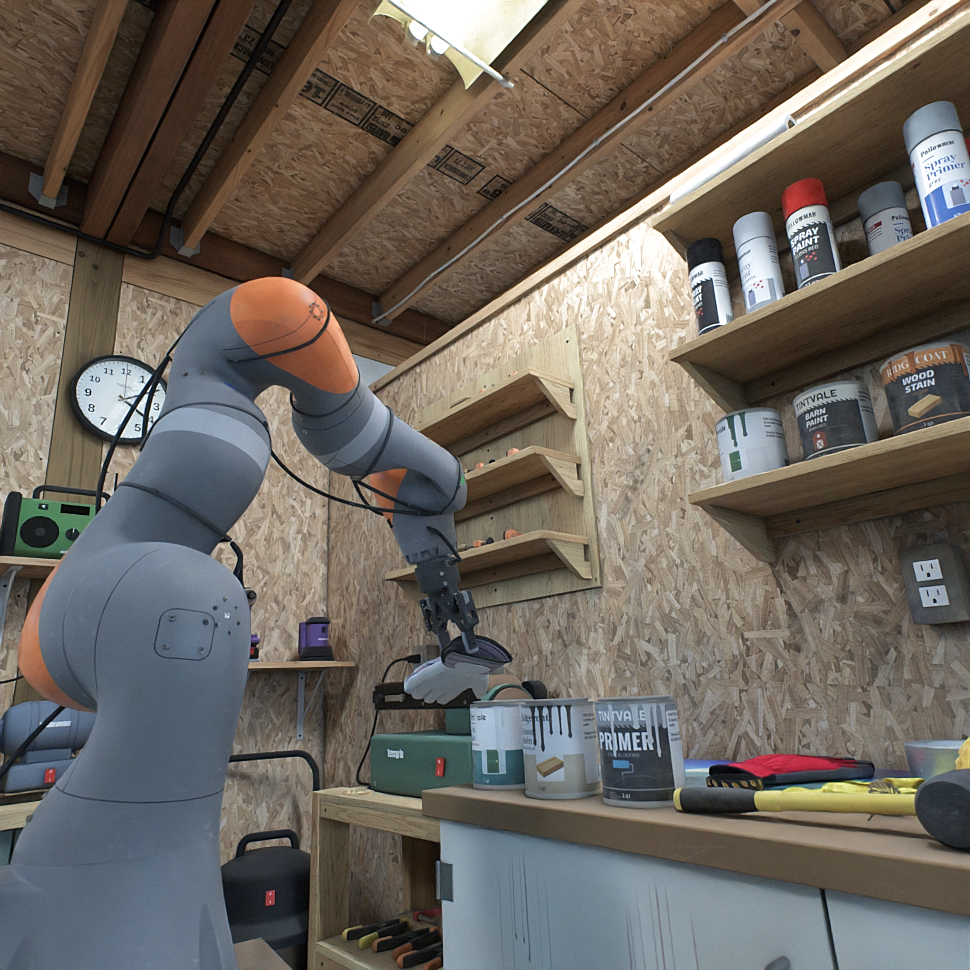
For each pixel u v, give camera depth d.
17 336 2.129
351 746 2.297
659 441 1.514
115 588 0.637
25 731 1.684
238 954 0.804
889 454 0.945
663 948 0.747
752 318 1.120
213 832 0.657
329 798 1.670
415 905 1.805
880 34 1.903
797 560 1.243
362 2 1.777
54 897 0.566
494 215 2.475
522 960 0.895
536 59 1.957
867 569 1.152
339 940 1.622
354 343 2.966
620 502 1.572
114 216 2.264
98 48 1.720
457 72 1.985
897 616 1.108
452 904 1.011
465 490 1.186
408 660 1.966
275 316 0.857
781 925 0.659
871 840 0.629
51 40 1.847
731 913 0.696
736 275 1.411
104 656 0.618
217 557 2.355
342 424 0.994
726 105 2.148
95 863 0.576
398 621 2.194
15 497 1.844
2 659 1.908
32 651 0.659
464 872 1.002
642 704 0.862
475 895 0.978
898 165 1.190
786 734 1.214
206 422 0.777
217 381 0.842
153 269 2.463
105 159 2.093
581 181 2.432
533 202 2.322
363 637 2.342
